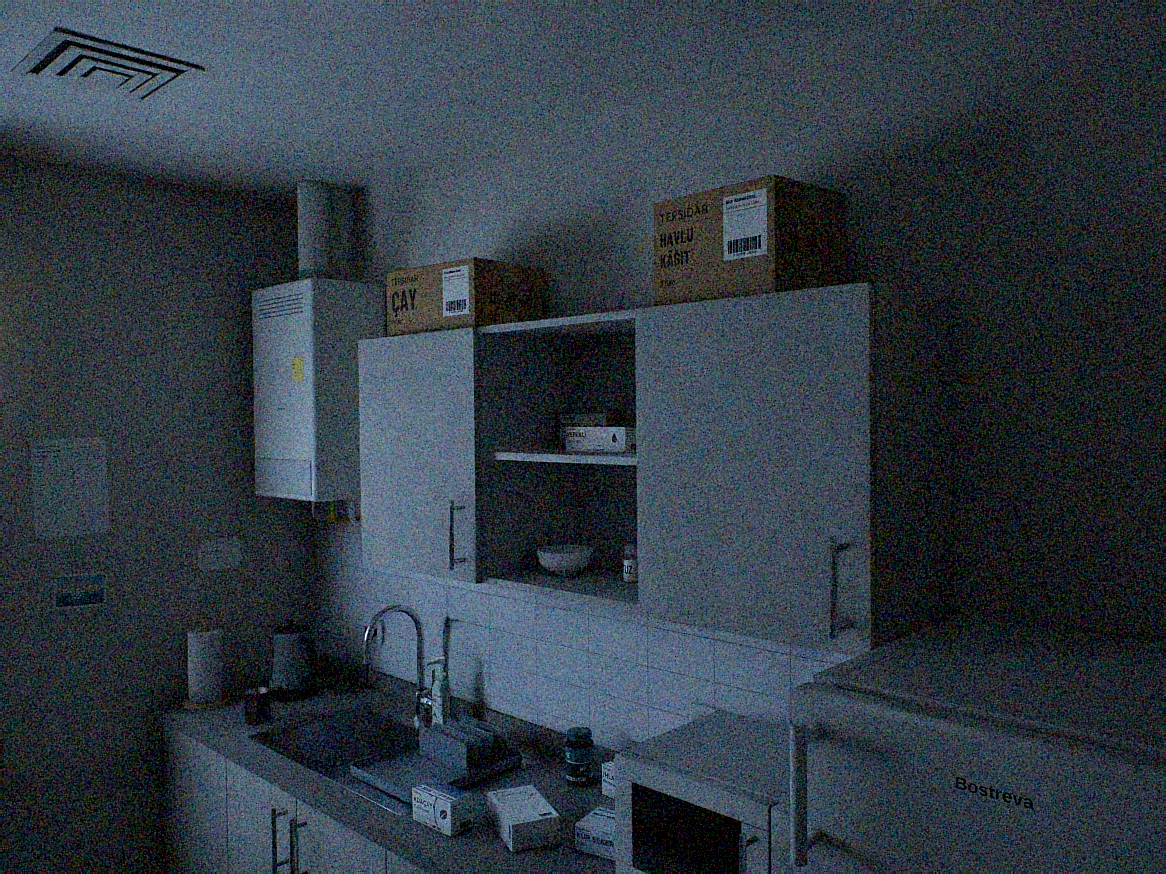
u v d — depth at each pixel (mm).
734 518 1659
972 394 1692
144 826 2936
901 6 1733
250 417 3184
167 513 2981
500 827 1992
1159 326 1482
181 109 2268
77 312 2782
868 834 1184
